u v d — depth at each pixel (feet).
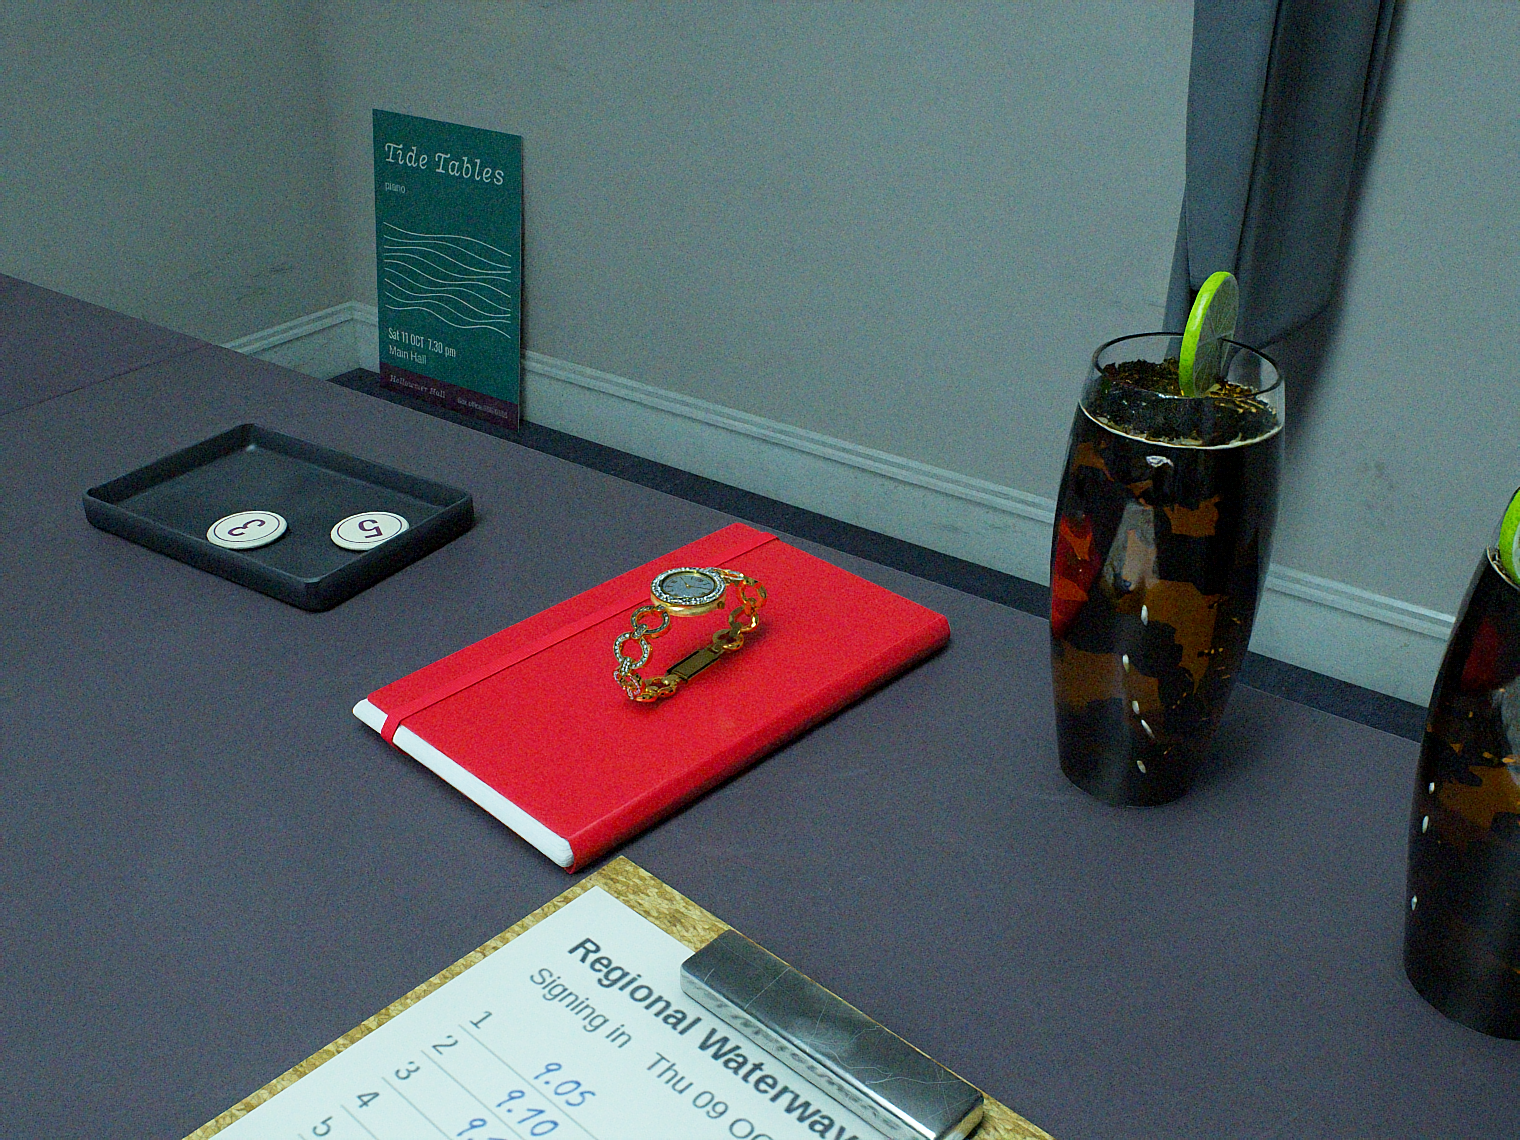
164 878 1.703
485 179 9.615
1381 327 6.702
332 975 1.569
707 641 2.049
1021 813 1.806
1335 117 5.723
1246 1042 1.488
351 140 10.297
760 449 9.113
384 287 10.472
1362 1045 1.485
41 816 1.801
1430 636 7.077
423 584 2.297
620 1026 1.486
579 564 2.353
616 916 1.625
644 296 9.264
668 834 1.771
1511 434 6.555
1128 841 1.760
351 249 10.767
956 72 7.428
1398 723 7.108
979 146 7.515
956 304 7.961
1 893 1.680
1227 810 1.811
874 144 7.868
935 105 7.568
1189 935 1.621
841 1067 1.389
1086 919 1.643
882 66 7.657
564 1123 1.381
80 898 1.673
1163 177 7.019
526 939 1.594
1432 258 6.459
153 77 9.224
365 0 9.675
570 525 2.470
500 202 9.595
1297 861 1.729
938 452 8.416
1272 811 1.810
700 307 9.030
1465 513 6.811
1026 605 8.079
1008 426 8.073
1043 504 8.097
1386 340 6.712
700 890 1.685
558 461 2.690
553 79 8.999
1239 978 1.565
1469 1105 1.419
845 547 8.660
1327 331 6.852
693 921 1.624
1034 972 1.573
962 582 8.300
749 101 8.226
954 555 8.557
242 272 10.157
